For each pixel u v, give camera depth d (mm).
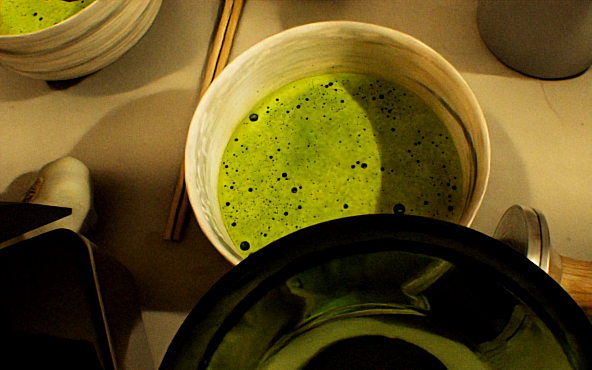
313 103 287
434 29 345
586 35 283
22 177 337
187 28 363
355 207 266
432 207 263
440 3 352
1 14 330
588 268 252
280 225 266
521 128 317
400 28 348
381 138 277
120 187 328
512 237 257
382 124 279
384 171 271
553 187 304
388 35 260
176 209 316
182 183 321
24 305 231
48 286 233
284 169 276
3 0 334
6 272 237
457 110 255
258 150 281
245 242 265
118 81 354
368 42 266
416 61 261
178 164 329
